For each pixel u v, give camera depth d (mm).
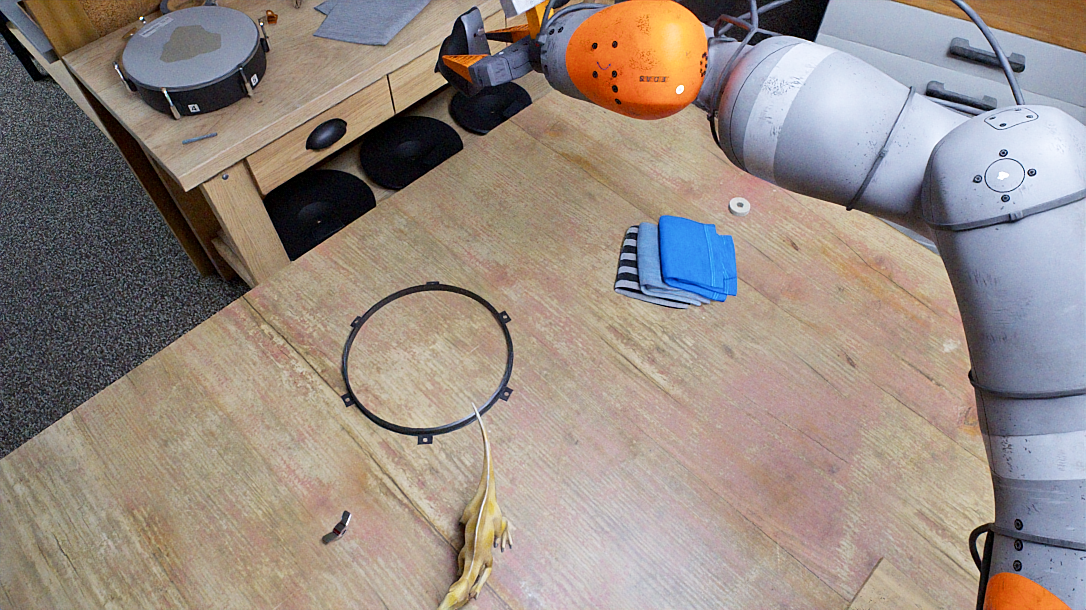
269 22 1468
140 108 1322
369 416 1031
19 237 2160
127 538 929
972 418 1040
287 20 1483
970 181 487
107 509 951
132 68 1272
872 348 1109
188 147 1262
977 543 935
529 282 1176
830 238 1237
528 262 1200
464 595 793
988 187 478
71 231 2176
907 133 605
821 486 980
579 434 1022
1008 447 519
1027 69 1591
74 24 1407
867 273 1194
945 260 528
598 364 1089
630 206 1275
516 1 801
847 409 1048
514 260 1202
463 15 935
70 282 2063
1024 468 507
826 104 595
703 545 933
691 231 1197
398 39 1446
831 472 992
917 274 1193
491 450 1007
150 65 1277
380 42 1420
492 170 1323
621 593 898
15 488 965
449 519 950
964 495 973
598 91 766
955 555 926
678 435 1023
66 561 910
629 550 929
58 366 1902
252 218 1455
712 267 1167
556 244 1223
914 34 1644
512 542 933
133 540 927
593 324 1130
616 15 732
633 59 712
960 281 512
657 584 904
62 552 916
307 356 1092
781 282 1181
